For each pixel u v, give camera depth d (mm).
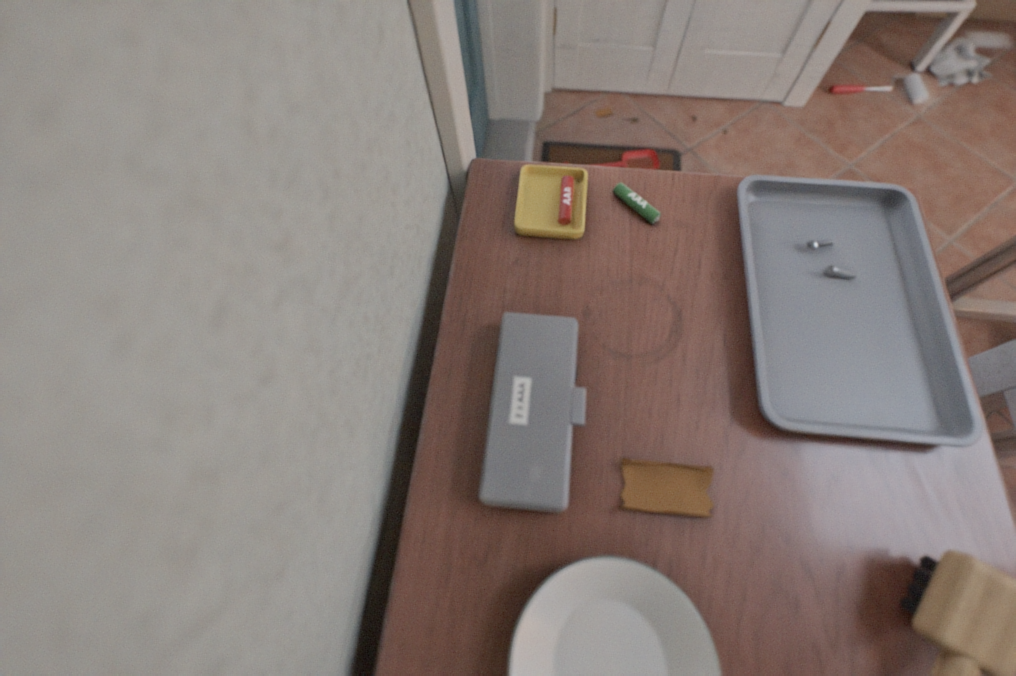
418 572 281
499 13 1262
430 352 411
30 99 89
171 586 134
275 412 179
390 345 305
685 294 354
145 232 116
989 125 1553
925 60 1615
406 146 303
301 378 196
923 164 1491
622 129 1569
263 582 181
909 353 330
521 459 281
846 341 334
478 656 264
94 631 111
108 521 112
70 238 98
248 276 156
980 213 1413
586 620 263
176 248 126
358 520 275
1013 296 1300
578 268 364
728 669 260
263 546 179
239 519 163
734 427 313
